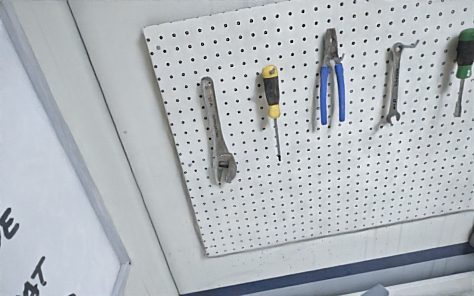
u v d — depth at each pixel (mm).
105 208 493
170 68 559
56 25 468
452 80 620
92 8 524
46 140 384
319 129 648
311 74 588
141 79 590
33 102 371
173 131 620
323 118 605
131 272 583
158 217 756
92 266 439
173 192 724
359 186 732
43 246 342
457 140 692
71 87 480
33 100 372
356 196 746
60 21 483
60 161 406
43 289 330
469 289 953
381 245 876
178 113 603
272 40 551
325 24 546
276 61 570
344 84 582
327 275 918
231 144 646
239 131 633
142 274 639
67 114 453
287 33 548
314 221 774
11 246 296
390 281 959
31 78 373
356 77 599
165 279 796
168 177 702
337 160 690
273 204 735
